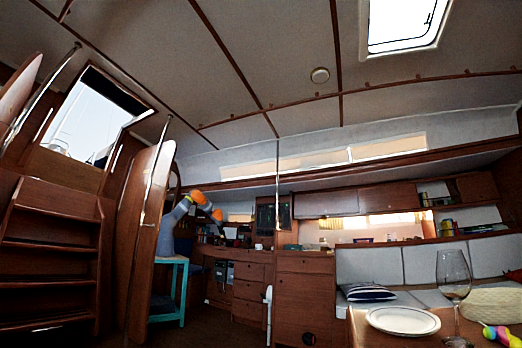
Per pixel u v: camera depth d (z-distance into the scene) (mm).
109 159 1635
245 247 2154
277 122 1673
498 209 1257
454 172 1628
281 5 738
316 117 1566
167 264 2125
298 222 2408
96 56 927
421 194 1663
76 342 761
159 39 892
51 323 633
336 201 2027
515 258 902
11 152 830
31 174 970
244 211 2830
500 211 1229
